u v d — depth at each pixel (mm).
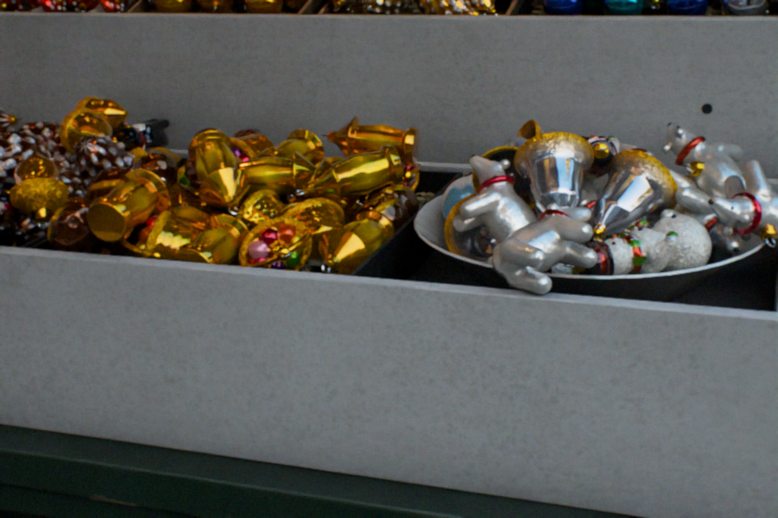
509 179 601
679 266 565
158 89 849
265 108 825
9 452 635
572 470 548
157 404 619
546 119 759
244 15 813
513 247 526
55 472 628
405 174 727
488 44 755
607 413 532
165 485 605
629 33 723
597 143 604
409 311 549
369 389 571
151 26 834
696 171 612
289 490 581
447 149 789
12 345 640
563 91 749
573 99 748
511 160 650
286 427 596
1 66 889
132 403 625
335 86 801
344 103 803
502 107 766
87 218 612
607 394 529
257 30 807
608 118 745
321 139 818
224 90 831
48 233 625
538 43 744
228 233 623
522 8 782
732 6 720
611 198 585
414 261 670
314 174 668
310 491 578
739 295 616
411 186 751
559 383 535
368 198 682
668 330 509
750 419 510
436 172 763
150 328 604
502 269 533
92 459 619
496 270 536
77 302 615
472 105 772
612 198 585
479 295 534
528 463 555
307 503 577
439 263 684
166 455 620
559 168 583
